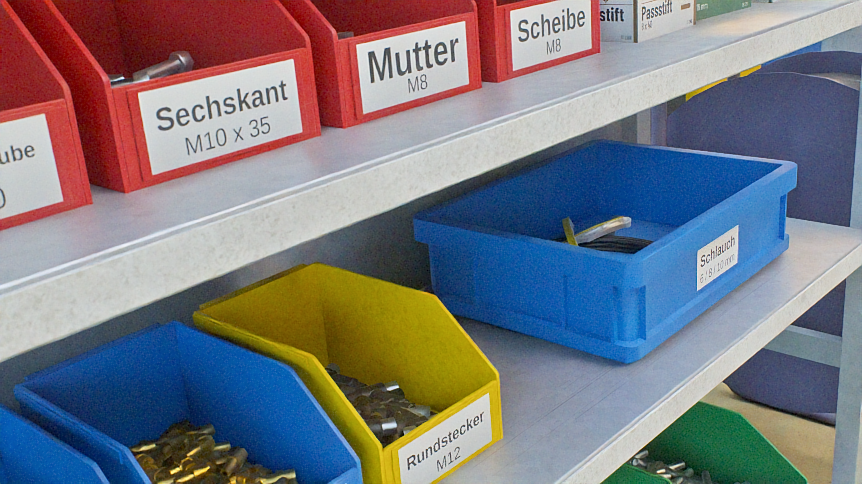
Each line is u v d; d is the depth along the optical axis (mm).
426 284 1243
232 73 596
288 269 978
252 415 830
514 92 749
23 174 511
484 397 849
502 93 749
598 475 857
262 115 618
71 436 728
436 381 918
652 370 983
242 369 818
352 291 964
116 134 548
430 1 780
